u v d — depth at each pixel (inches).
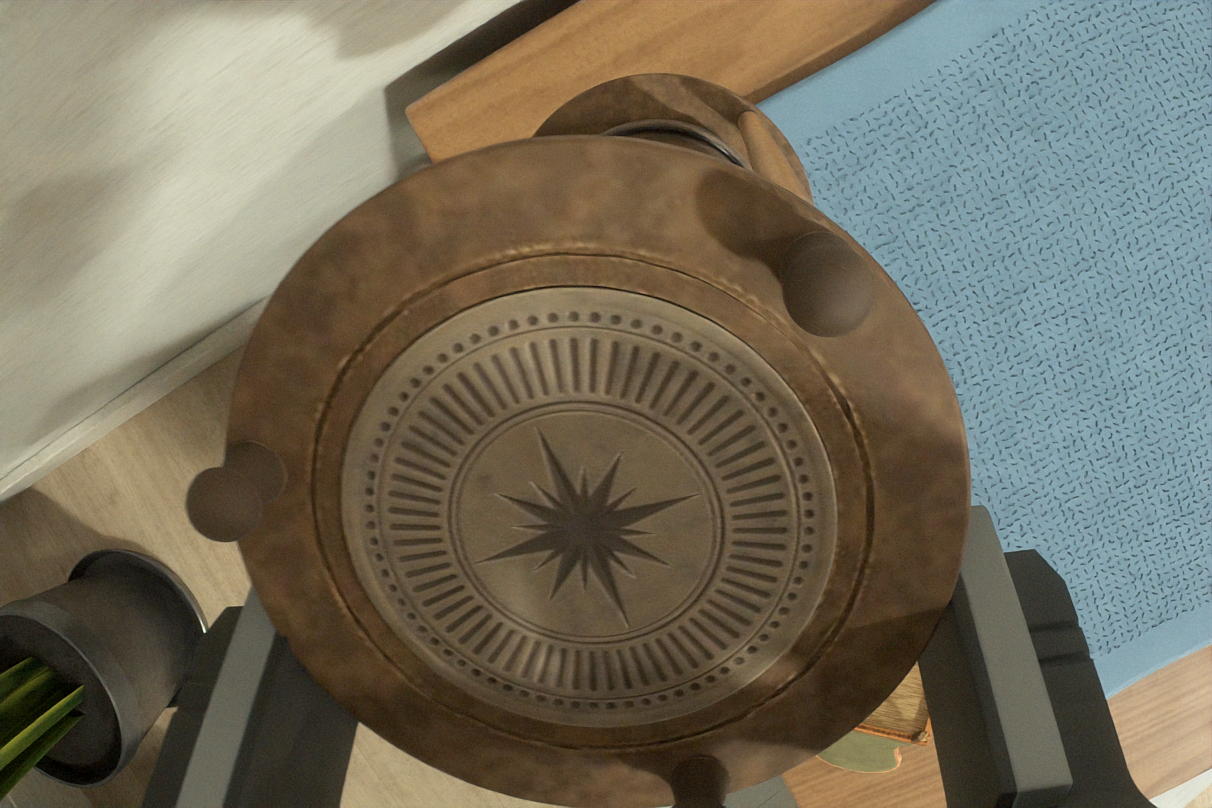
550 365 3.48
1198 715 15.76
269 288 32.54
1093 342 14.51
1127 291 14.23
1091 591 15.45
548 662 3.91
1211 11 12.91
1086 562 15.35
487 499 3.68
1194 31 13.05
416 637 3.93
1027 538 15.43
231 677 3.86
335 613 3.94
